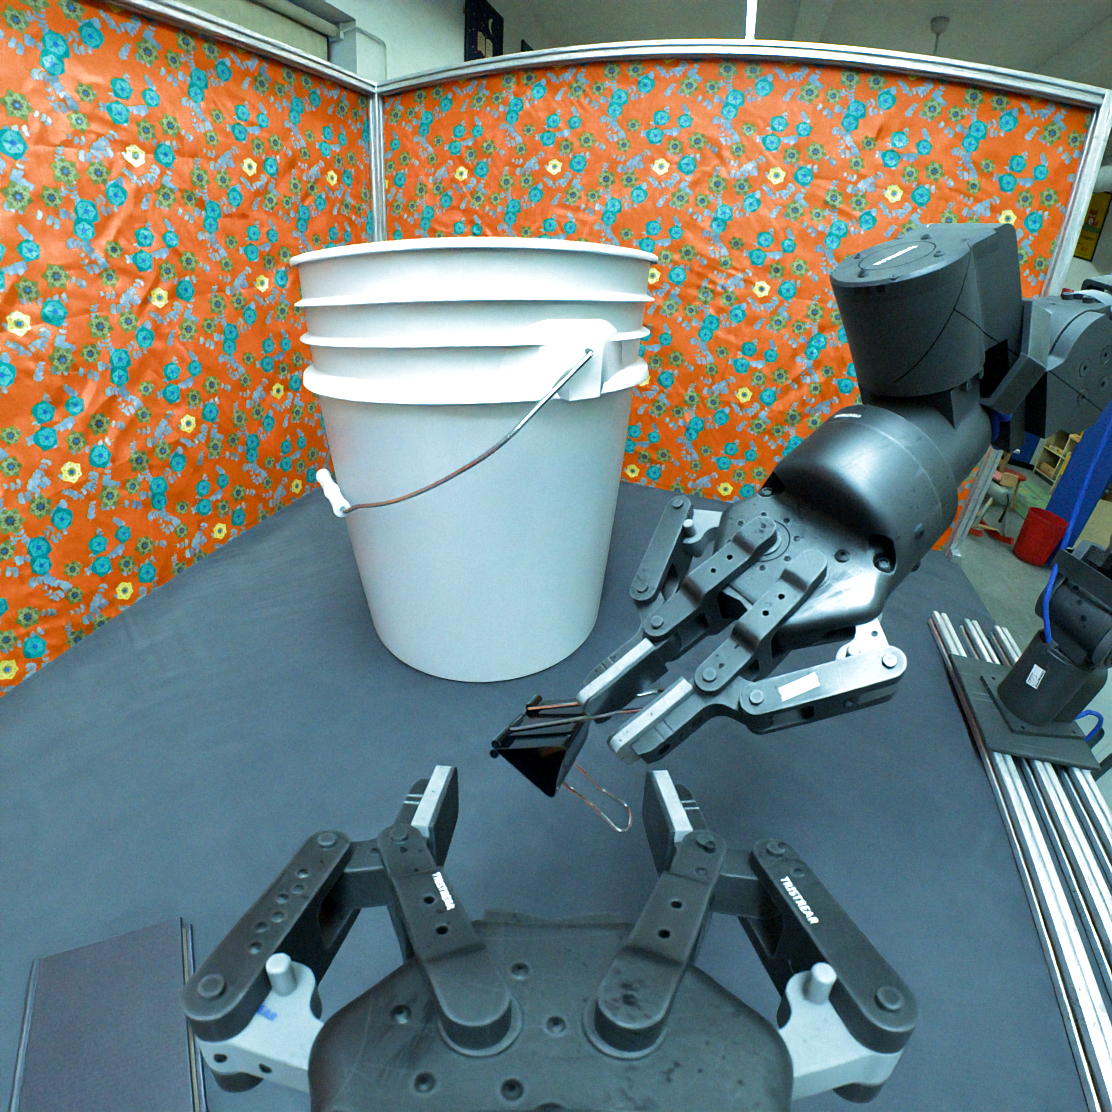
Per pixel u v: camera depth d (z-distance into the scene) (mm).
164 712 380
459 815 332
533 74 554
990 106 379
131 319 427
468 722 409
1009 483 2416
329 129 583
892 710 415
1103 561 293
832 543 175
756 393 701
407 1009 64
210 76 392
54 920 212
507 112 596
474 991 63
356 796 338
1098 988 181
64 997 169
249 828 301
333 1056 54
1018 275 135
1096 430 2051
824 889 91
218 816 305
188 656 446
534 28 2740
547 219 672
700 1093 50
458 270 248
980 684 404
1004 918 234
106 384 422
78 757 322
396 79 593
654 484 844
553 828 327
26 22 222
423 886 90
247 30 390
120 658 430
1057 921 210
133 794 305
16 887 221
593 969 76
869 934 244
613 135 573
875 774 355
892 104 426
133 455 476
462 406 296
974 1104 151
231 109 435
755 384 695
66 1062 144
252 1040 57
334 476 847
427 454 316
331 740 380
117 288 399
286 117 509
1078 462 2198
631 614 545
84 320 377
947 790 332
